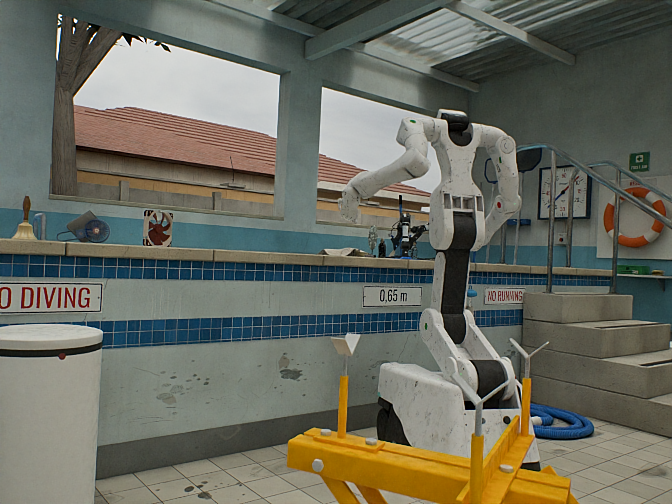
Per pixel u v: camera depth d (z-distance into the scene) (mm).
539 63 6649
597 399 3209
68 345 1482
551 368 3440
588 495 2115
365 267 2810
